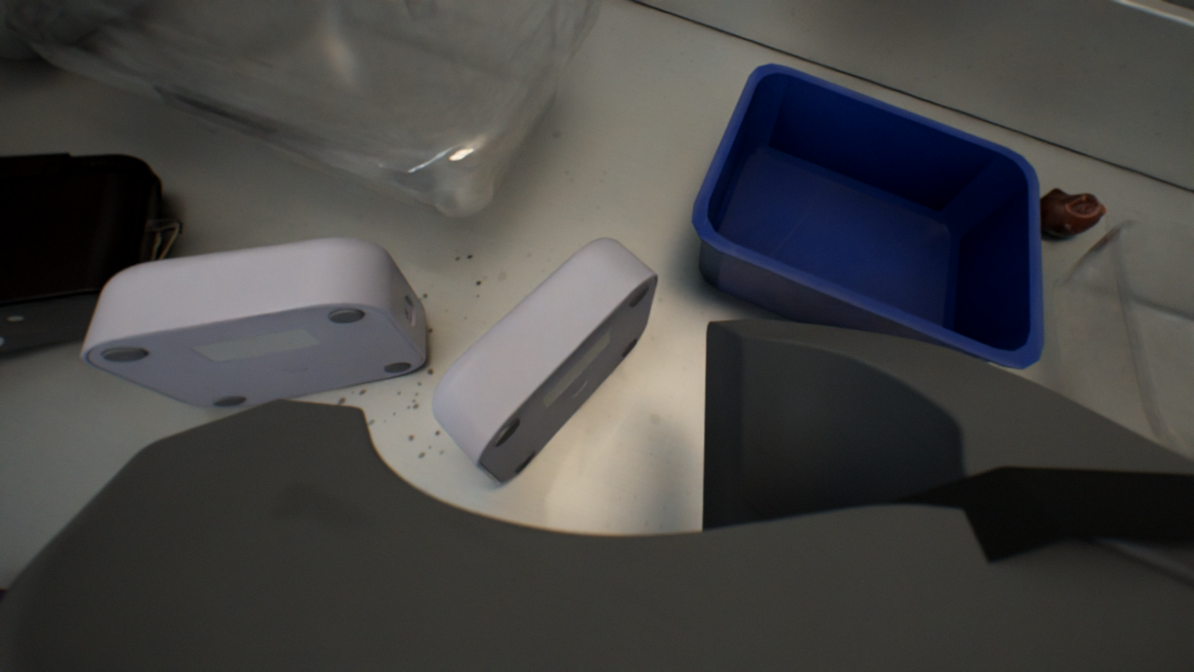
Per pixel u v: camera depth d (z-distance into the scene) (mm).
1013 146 315
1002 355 187
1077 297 264
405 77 280
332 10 299
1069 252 278
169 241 201
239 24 284
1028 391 66
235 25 283
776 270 193
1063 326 254
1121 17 255
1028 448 54
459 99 277
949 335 188
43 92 246
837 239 262
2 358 188
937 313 247
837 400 81
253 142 247
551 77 294
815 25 310
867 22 298
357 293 151
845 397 80
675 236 251
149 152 237
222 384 170
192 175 234
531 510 185
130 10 277
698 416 209
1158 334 259
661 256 245
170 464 60
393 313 162
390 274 165
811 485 86
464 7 314
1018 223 227
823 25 308
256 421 72
